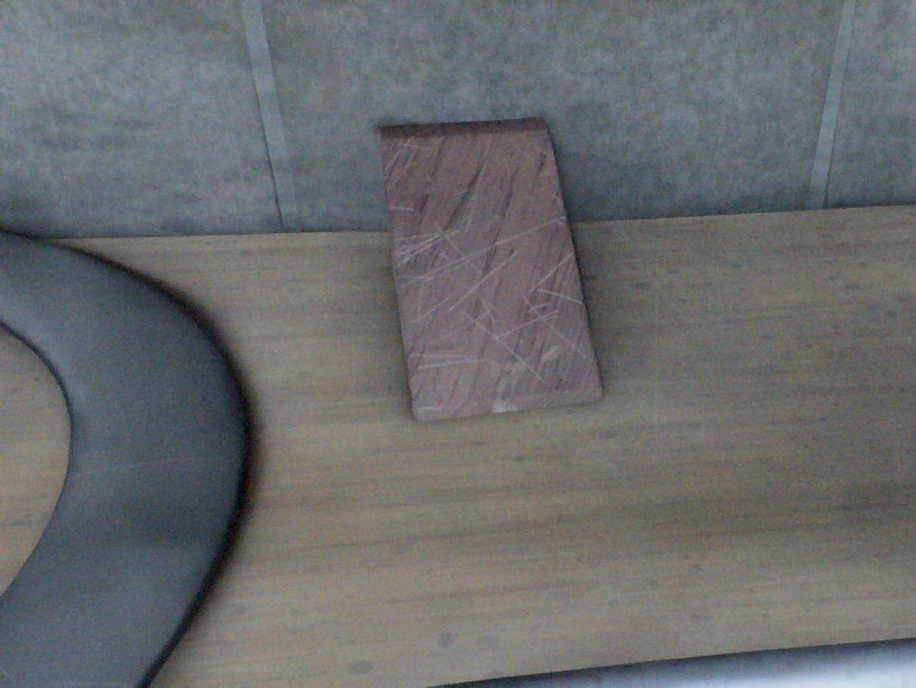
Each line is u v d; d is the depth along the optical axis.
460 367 0.499
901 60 0.700
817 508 0.445
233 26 0.639
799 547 0.426
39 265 0.576
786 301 0.587
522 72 0.672
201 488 0.430
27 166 0.674
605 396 0.510
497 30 0.656
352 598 0.401
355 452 0.473
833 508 0.445
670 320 0.569
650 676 0.233
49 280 0.562
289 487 0.453
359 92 0.668
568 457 0.471
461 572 0.412
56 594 0.382
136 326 0.527
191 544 0.405
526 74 0.673
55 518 0.420
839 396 0.512
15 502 0.447
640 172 0.720
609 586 0.406
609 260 0.626
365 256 0.626
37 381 0.517
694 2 0.661
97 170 0.679
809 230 0.659
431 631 0.388
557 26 0.659
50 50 0.637
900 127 0.726
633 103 0.692
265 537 0.428
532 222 0.540
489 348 0.505
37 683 0.351
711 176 0.728
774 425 0.492
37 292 0.553
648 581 0.409
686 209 0.740
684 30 0.670
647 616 0.394
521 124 0.573
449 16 0.648
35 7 0.624
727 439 0.483
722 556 0.421
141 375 0.492
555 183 0.553
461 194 0.543
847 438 0.485
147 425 0.461
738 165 0.726
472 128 0.568
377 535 0.429
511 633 0.387
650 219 0.671
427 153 0.552
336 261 0.620
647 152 0.713
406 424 0.490
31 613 0.376
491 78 0.672
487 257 0.528
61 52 0.639
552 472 0.462
